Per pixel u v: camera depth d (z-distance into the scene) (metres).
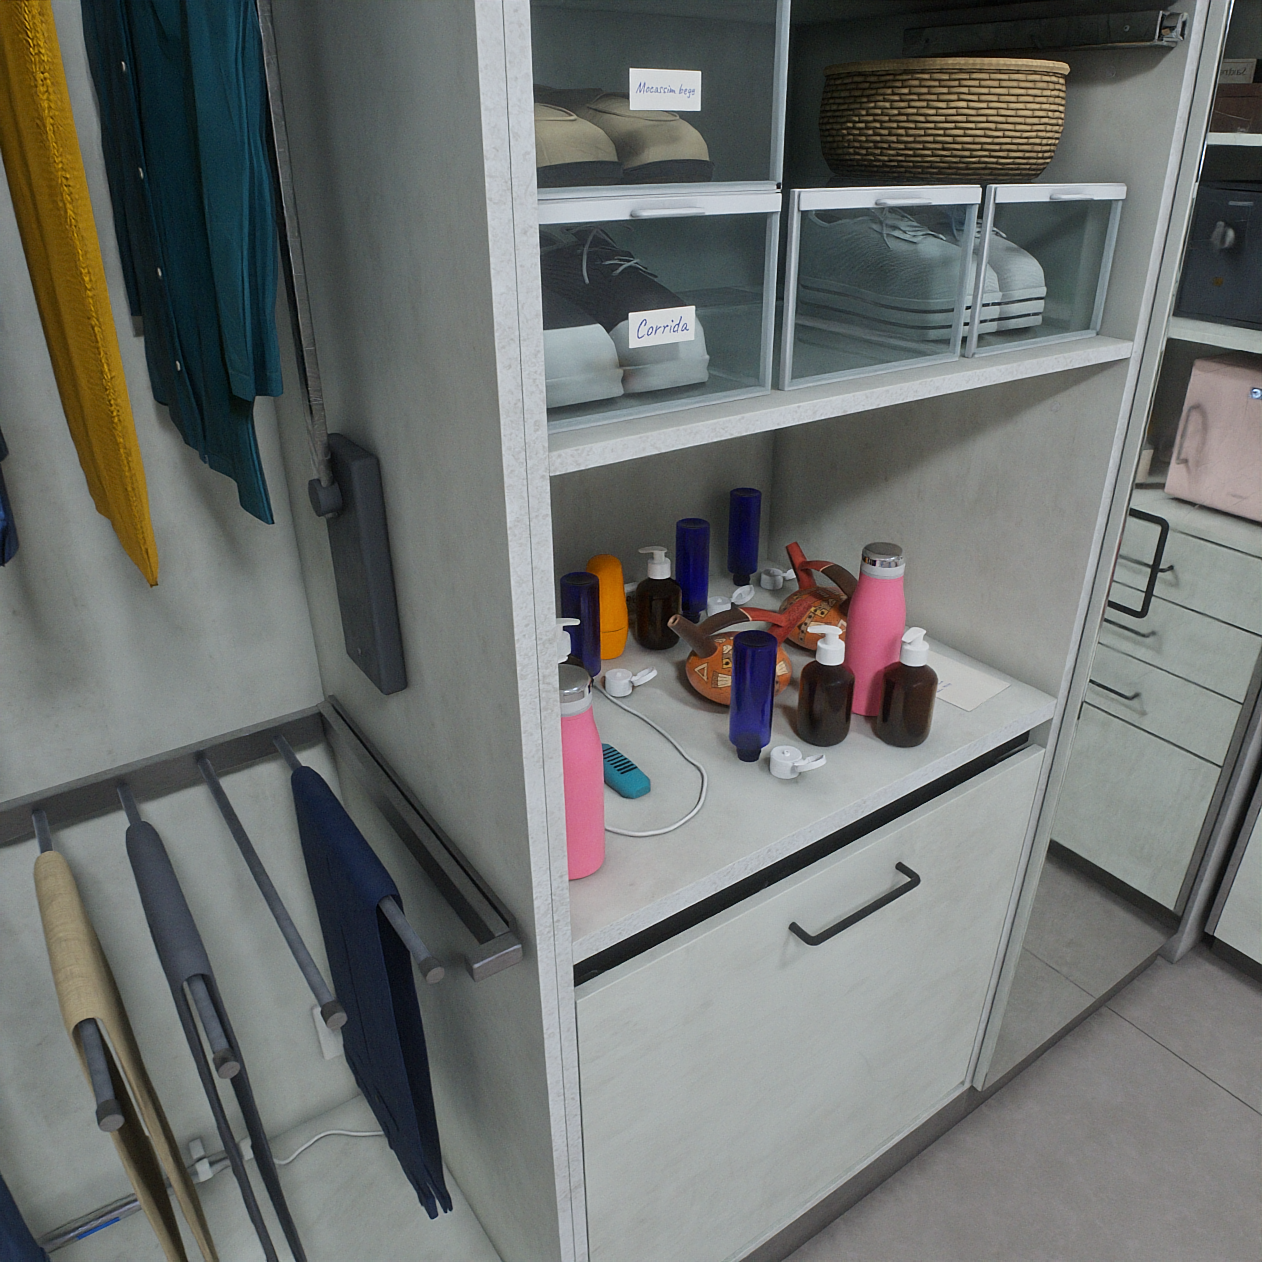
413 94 0.636
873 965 1.272
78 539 1.065
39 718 1.112
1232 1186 1.576
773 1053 1.209
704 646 1.245
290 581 1.229
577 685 0.894
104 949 1.268
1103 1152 1.645
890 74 0.969
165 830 1.257
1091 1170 1.616
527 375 0.656
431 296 0.695
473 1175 1.379
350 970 1.126
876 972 1.285
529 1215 1.178
